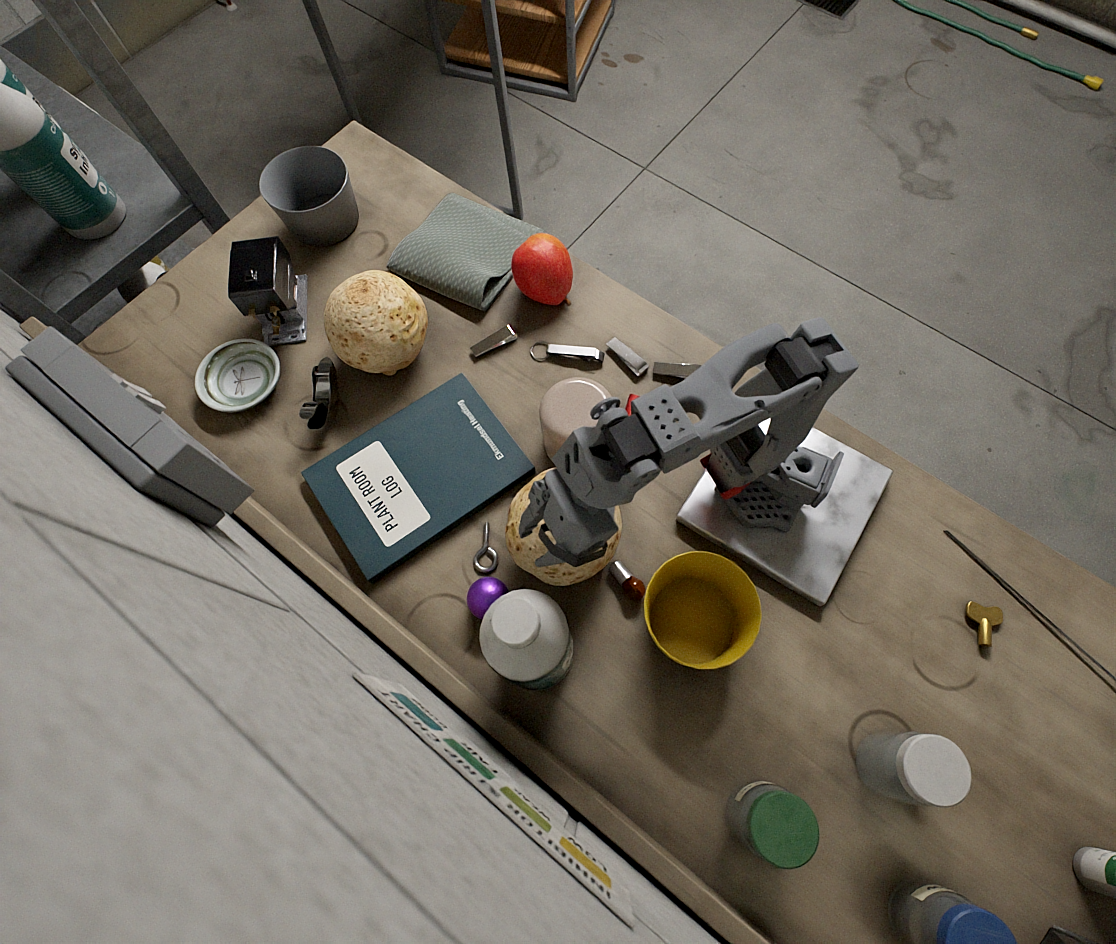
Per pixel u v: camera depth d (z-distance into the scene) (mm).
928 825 576
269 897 122
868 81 2210
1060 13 2242
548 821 395
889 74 2222
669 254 1940
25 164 766
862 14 2339
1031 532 1608
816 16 2337
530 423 729
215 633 250
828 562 648
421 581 662
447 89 2211
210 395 729
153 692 164
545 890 269
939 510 686
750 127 2133
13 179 787
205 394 725
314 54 2282
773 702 616
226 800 143
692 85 2209
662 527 682
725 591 644
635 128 2135
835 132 2122
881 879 561
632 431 434
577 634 641
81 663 150
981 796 584
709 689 621
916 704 614
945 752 509
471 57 2176
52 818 100
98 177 848
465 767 355
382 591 659
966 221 1979
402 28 2330
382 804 217
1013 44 2273
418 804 246
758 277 1906
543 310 786
